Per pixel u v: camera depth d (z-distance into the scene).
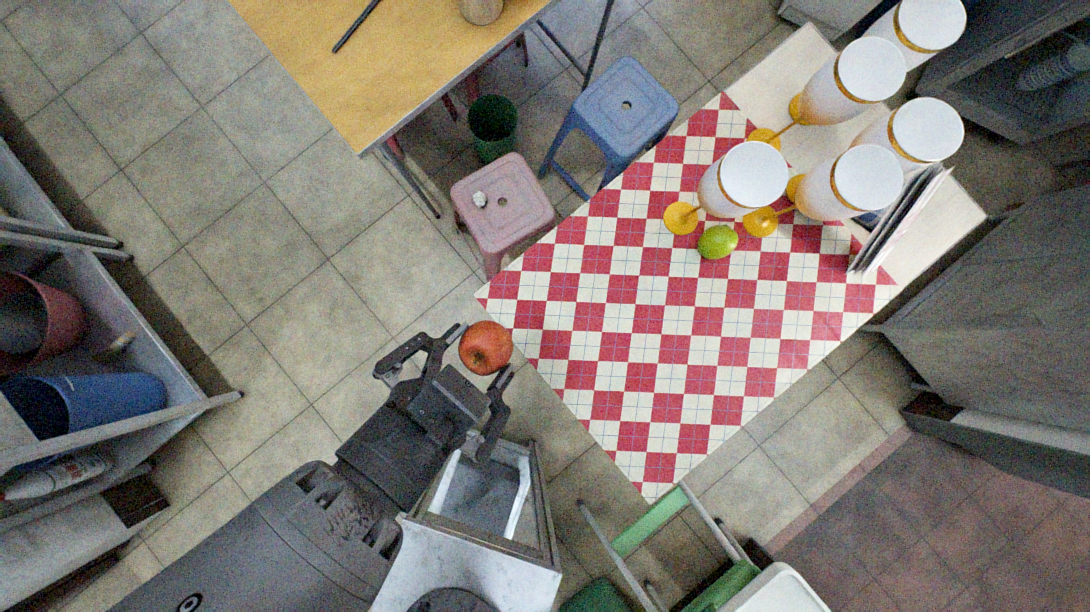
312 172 1.372
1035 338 0.875
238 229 1.363
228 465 1.323
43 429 0.991
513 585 0.630
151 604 0.130
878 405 1.326
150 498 1.279
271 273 1.355
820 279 0.625
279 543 0.151
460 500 1.070
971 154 1.368
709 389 0.617
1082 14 0.917
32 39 1.399
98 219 1.366
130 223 1.365
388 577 0.631
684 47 1.390
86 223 1.366
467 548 0.633
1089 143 1.368
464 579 0.631
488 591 0.630
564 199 1.364
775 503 1.311
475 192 0.911
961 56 1.193
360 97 0.644
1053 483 1.080
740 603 0.568
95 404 0.952
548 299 0.625
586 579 1.301
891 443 1.320
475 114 1.211
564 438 1.324
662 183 0.634
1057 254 1.008
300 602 0.143
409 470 0.206
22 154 1.379
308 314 1.348
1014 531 1.304
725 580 0.776
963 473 1.313
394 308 1.348
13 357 1.117
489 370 0.313
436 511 1.167
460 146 1.375
